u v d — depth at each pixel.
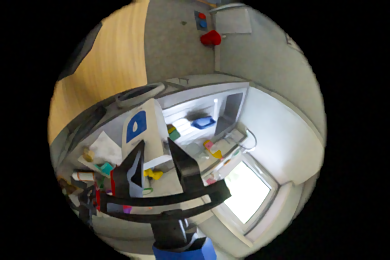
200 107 0.426
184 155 0.098
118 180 0.054
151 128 0.138
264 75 0.604
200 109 0.435
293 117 0.277
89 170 0.208
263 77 0.633
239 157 0.887
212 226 0.298
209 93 0.394
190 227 0.308
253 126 0.720
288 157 0.365
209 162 0.695
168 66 0.894
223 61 1.019
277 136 0.477
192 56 0.938
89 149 0.185
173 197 0.061
